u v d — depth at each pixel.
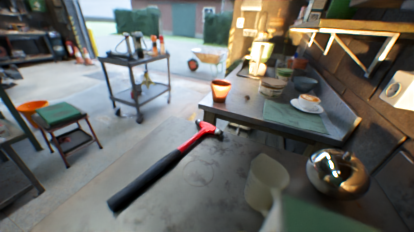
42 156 1.447
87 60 4.178
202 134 0.493
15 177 1.114
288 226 0.137
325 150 0.343
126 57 1.661
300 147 1.066
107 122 1.979
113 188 0.334
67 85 2.933
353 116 0.551
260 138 1.514
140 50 1.777
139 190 0.334
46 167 1.346
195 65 4.284
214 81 0.813
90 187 0.333
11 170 1.160
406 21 0.464
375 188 0.375
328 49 1.041
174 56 6.092
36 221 0.994
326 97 0.813
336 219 0.144
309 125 0.662
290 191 0.354
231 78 1.191
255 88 1.028
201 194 0.334
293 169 0.411
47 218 0.277
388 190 0.357
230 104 0.794
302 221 0.141
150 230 0.271
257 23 2.390
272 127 0.674
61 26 4.304
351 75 0.680
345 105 0.619
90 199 0.311
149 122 2.037
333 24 0.450
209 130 0.511
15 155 0.963
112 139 1.708
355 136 0.550
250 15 2.381
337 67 0.836
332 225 0.140
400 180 0.337
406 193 0.319
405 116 0.389
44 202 1.096
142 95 2.071
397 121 0.407
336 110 0.677
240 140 0.502
